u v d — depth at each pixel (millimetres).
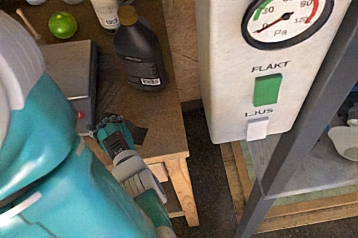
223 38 221
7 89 142
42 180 165
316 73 280
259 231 1129
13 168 151
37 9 841
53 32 750
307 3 201
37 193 162
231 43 227
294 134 380
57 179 165
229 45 229
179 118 655
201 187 1501
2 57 138
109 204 195
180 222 1437
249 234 1108
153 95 686
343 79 274
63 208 174
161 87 683
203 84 345
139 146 634
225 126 342
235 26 213
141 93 691
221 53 235
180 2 1063
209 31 220
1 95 138
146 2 817
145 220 257
